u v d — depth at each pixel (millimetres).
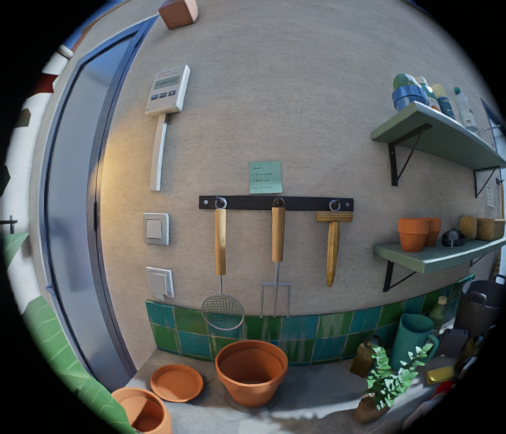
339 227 394
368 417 160
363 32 412
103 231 459
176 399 262
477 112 388
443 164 416
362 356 357
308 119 432
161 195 448
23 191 435
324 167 433
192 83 440
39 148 478
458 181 413
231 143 440
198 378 354
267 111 435
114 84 460
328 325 432
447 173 416
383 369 217
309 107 431
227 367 349
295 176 436
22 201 431
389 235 430
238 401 280
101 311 479
